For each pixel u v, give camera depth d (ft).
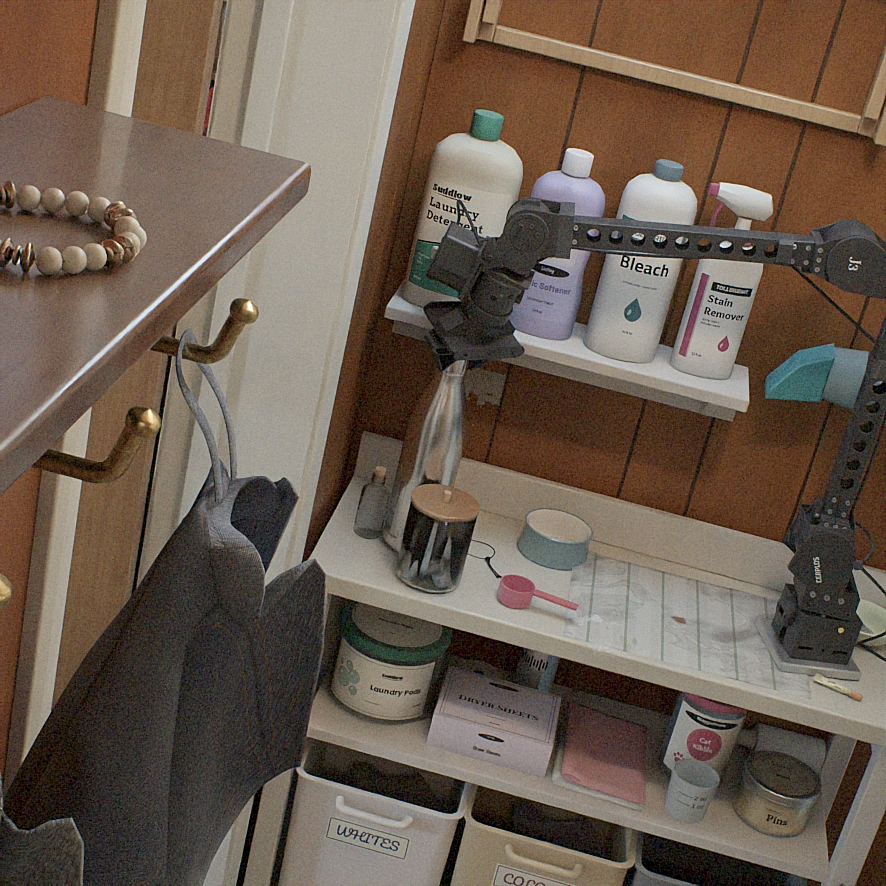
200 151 2.486
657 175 6.820
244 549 2.455
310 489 6.616
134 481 6.497
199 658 2.597
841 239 6.291
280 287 6.220
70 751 2.642
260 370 6.367
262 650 2.599
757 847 7.177
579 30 6.917
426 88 7.218
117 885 2.630
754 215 6.833
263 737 2.744
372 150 5.971
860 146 6.903
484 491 7.710
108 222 2.068
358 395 7.602
